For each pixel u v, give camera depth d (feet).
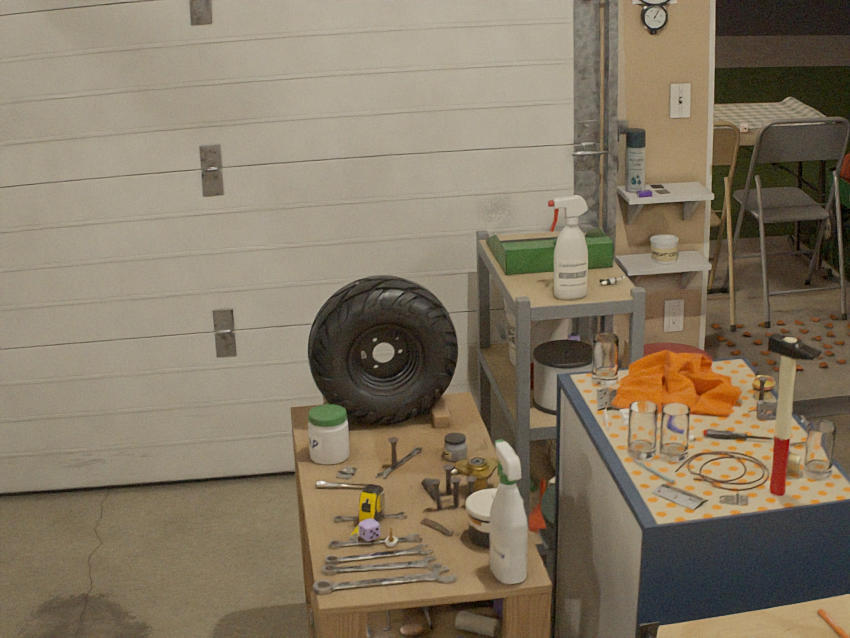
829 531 8.241
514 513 8.365
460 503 9.518
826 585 8.400
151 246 13.969
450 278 14.550
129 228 13.864
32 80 13.149
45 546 13.815
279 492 14.823
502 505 8.387
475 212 14.311
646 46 14.050
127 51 13.185
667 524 8.047
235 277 14.222
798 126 18.010
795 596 8.394
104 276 14.018
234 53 13.347
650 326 15.261
